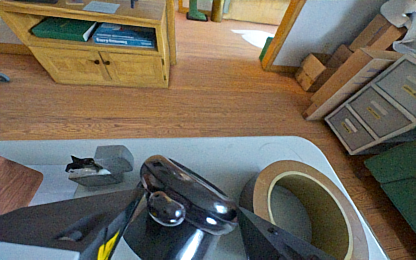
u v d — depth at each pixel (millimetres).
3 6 794
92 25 1086
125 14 874
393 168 869
